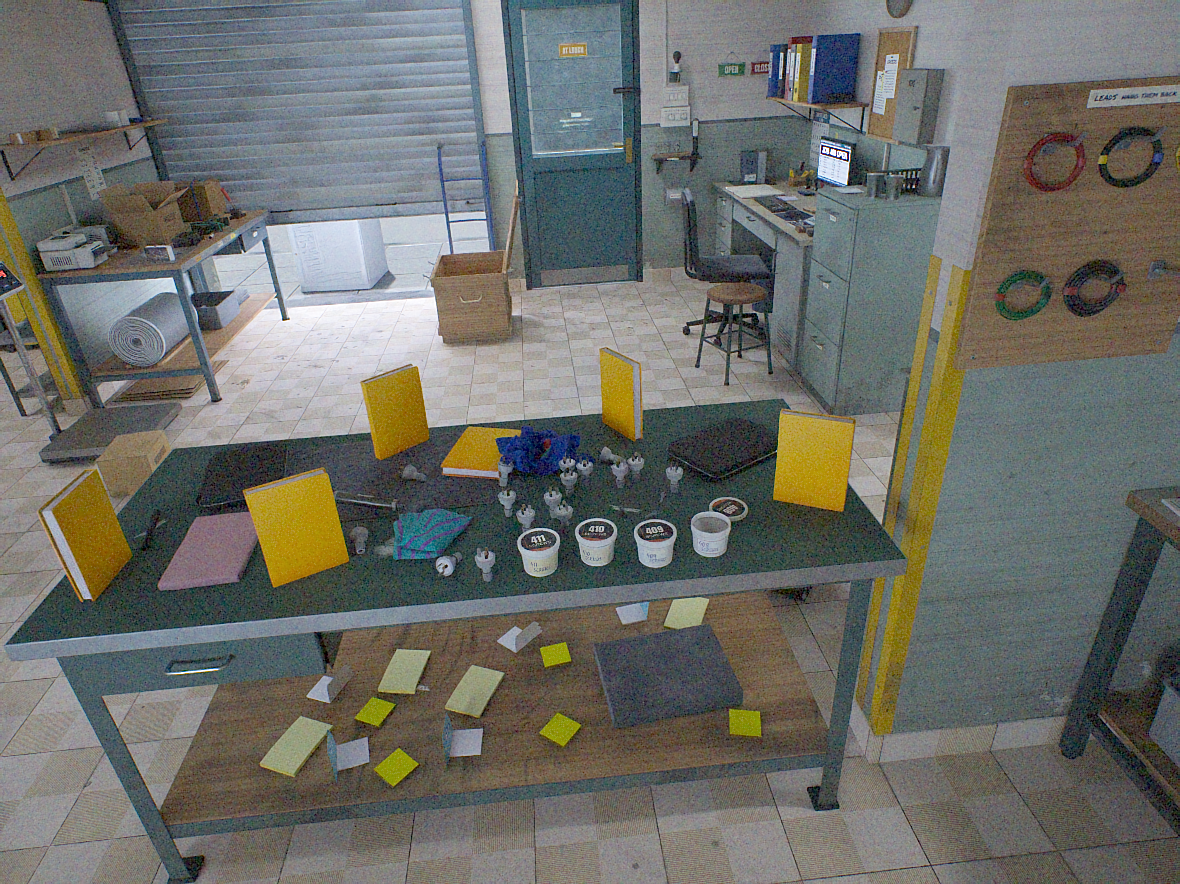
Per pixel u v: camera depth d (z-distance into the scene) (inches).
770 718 73.35
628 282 237.33
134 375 164.57
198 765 71.79
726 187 203.90
